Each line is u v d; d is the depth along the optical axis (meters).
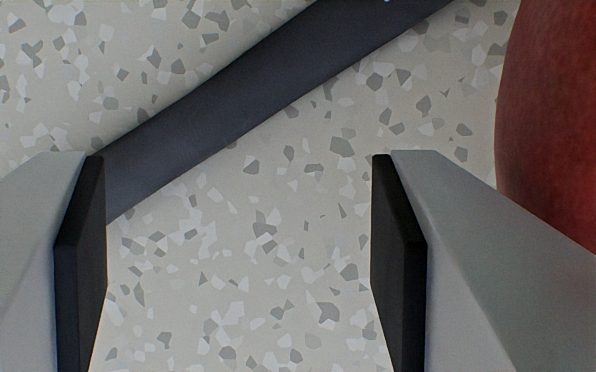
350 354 0.239
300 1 0.231
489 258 0.120
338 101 0.232
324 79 0.227
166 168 0.238
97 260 0.155
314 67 0.225
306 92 0.229
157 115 0.239
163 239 0.248
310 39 0.224
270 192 0.239
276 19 0.233
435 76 0.225
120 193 0.242
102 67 0.247
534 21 0.158
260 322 0.244
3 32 0.252
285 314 0.242
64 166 0.156
